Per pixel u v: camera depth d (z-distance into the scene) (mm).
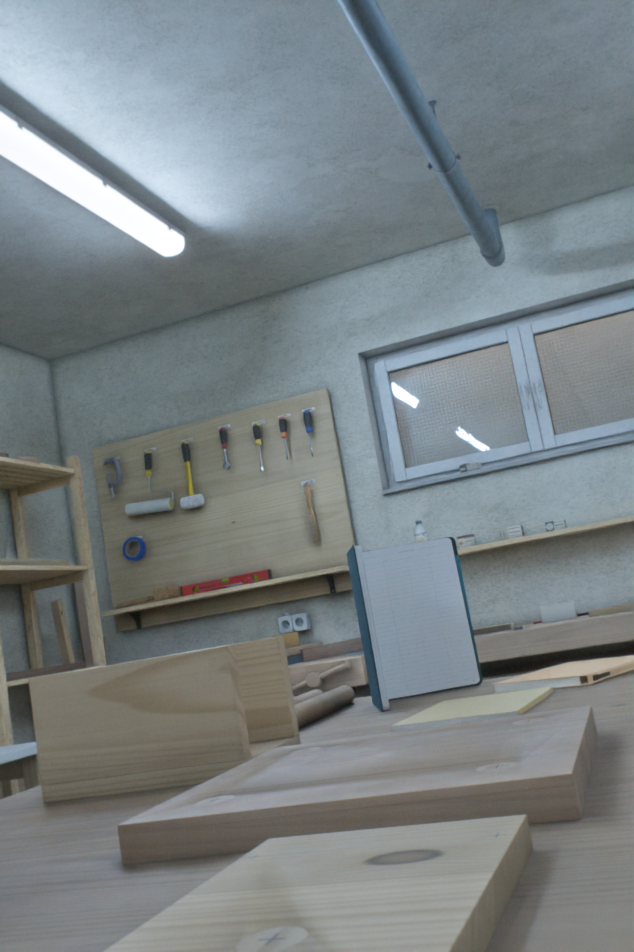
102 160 2983
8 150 2680
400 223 3855
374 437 4197
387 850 472
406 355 4255
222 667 943
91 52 2450
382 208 3684
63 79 2541
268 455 4297
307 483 4180
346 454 4208
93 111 2712
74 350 4715
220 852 607
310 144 3104
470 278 4083
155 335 4608
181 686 957
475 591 3954
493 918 386
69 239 3491
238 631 4313
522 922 389
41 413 4650
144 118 2791
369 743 826
